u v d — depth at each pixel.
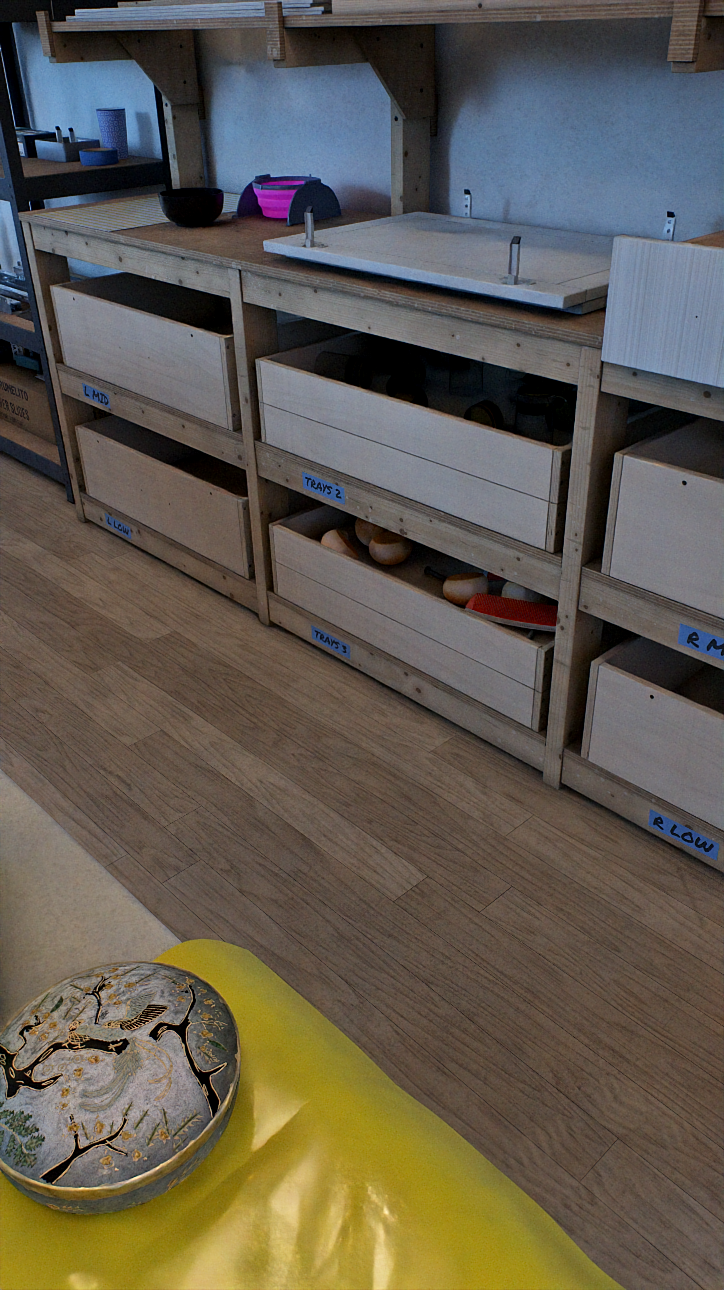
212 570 2.540
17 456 3.281
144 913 0.638
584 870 1.717
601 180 1.988
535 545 1.710
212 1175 0.490
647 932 1.599
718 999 1.488
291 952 1.582
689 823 1.692
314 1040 0.565
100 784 1.946
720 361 1.310
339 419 1.960
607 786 1.800
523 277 1.616
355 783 1.928
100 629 2.449
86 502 2.923
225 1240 0.463
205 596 2.577
